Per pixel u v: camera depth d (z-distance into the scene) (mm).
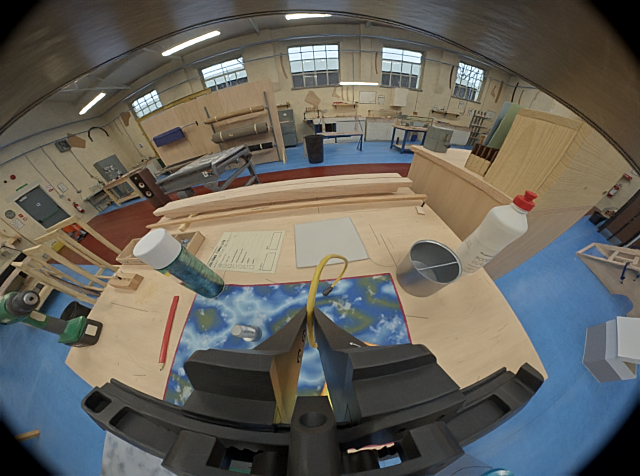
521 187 195
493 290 221
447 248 235
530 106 2300
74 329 136
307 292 282
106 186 2692
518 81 2221
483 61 2261
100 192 3202
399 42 2516
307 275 312
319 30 2401
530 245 328
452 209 415
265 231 427
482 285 235
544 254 894
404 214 432
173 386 146
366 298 261
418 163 545
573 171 103
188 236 413
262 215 489
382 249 344
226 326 236
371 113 4372
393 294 260
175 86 3014
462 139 4346
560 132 93
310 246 365
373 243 360
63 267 1360
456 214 400
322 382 166
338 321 236
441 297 238
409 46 2563
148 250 151
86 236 2149
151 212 2380
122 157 4072
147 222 2094
